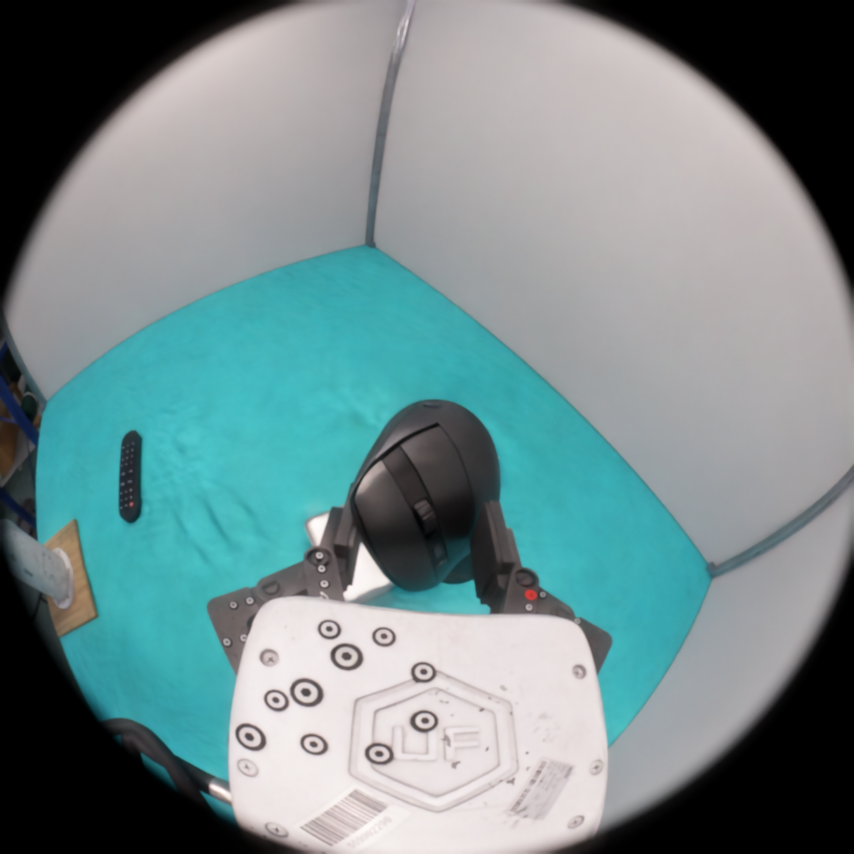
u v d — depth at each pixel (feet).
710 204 0.784
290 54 0.904
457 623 0.256
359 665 0.203
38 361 1.053
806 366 0.660
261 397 1.802
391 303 2.520
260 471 1.537
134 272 1.590
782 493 0.942
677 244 1.074
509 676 0.209
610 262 1.455
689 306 1.191
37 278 0.654
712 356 1.189
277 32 0.590
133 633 0.819
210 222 1.847
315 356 2.058
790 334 0.704
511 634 0.250
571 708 0.176
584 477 1.831
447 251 2.406
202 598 1.090
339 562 0.369
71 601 0.658
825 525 0.520
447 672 0.209
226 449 1.566
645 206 1.097
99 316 1.523
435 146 1.856
